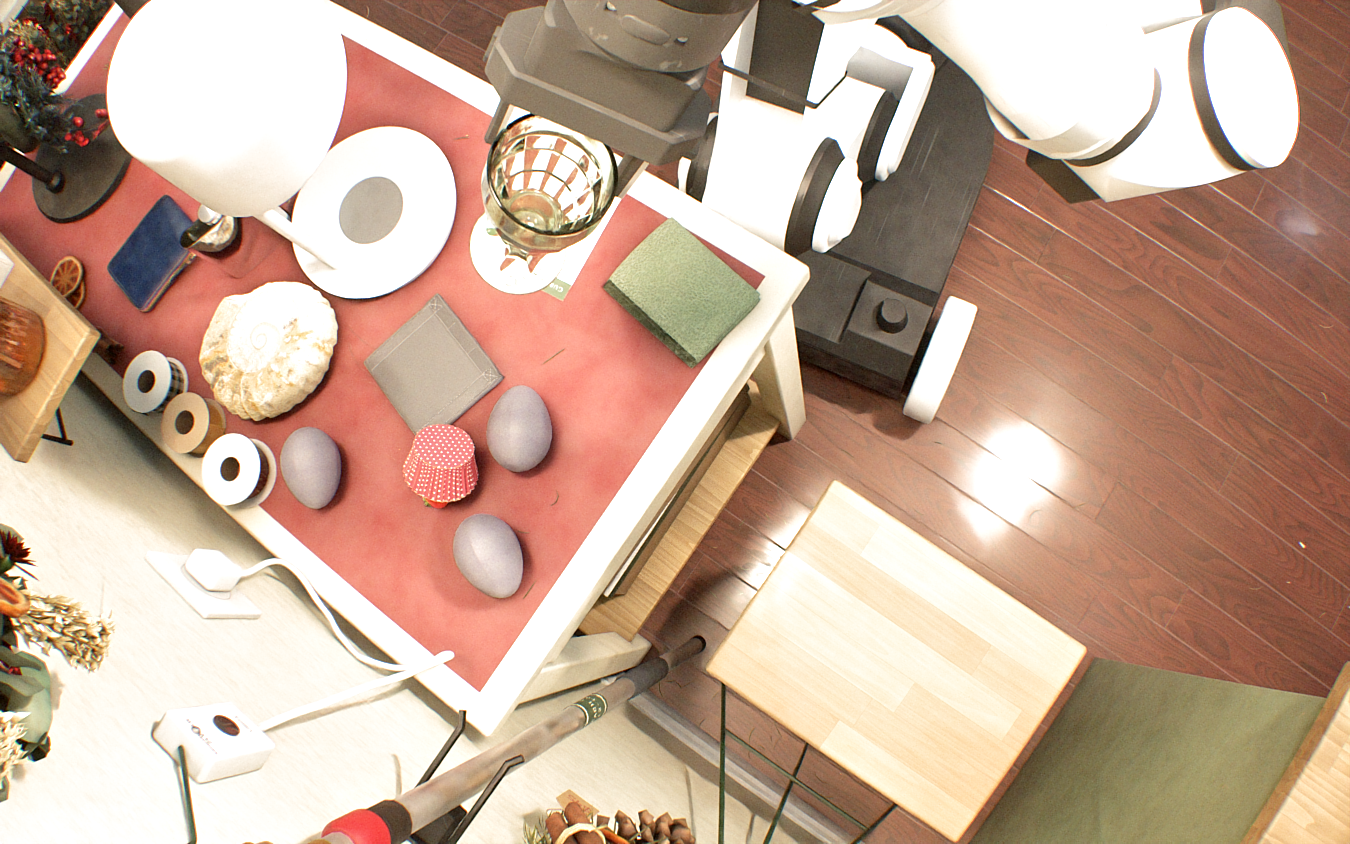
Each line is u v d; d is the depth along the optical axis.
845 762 1.053
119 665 0.571
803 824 1.374
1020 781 1.378
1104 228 1.549
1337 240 1.456
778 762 1.502
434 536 0.900
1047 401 1.520
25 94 0.891
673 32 0.402
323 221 0.969
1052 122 0.394
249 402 0.910
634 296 0.882
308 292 0.927
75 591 0.614
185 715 0.530
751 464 1.460
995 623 1.048
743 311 0.866
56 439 0.830
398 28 1.902
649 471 0.872
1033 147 0.417
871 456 1.562
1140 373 1.496
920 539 1.083
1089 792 1.077
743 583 1.566
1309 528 1.390
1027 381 1.532
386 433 0.929
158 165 0.652
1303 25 1.531
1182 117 0.387
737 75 0.957
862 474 1.560
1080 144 0.397
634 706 1.455
